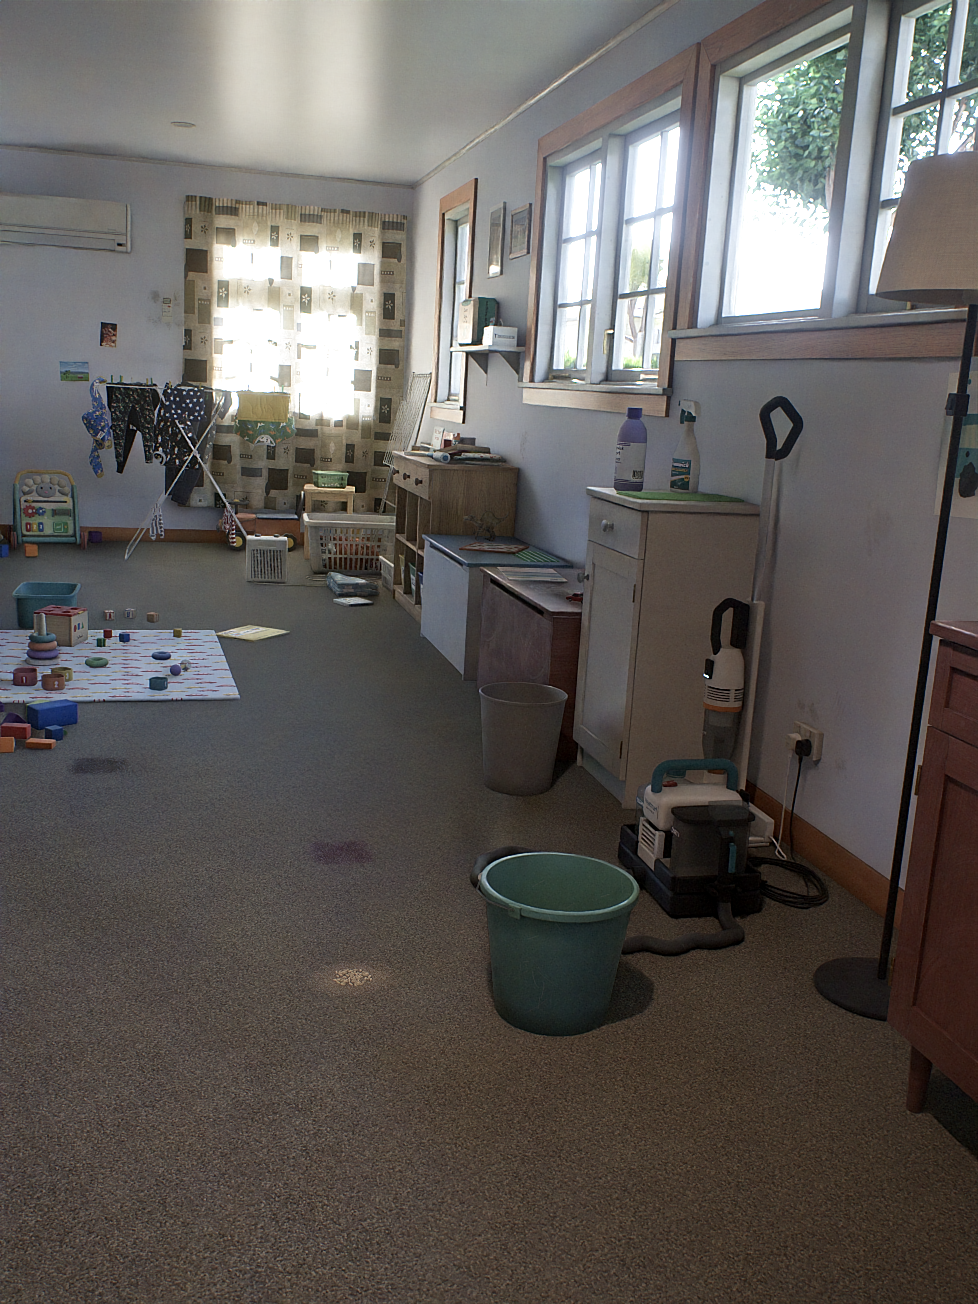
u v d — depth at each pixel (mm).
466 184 6704
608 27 4398
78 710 4152
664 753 3477
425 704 4494
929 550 2687
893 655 2820
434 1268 1630
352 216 8076
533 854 2406
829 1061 2204
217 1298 1555
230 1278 1591
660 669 3415
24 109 6439
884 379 2855
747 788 3496
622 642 3459
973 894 1852
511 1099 2028
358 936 2590
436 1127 1940
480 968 2479
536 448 5509
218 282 7960
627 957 2566
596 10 4211
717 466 3714
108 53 5179
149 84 5703
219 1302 1549
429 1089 2043
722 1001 2401
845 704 3017
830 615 3085
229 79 5514
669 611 3383
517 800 3505
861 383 2949
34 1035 2137
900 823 2398
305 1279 1597
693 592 3388
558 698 3639
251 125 6508
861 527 2949
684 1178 1849
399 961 2489
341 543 7296
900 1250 1719
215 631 5542
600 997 2246
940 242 2063
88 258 7806
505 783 3540
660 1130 1967
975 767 1835
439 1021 2263
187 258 7874
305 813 3300
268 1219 1706
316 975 2410
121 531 8213
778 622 3346
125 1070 2047
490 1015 2296
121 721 4054
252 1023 2218
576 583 4351
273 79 5465
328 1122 1936
